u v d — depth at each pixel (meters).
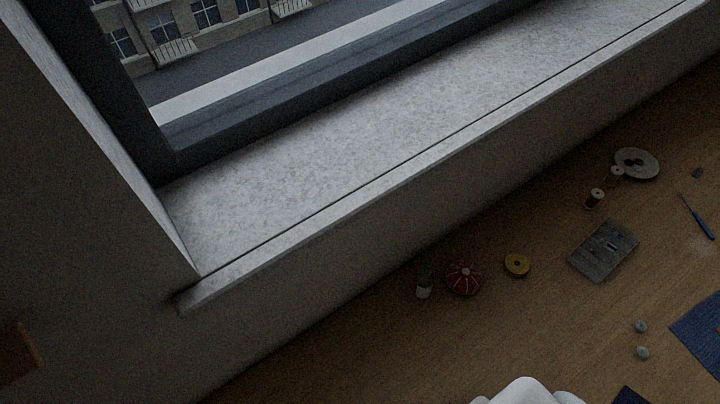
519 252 0.874
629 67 0.870
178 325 0.527
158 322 0.498
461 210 0.856
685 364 0.735
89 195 0.328
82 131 0.291
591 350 0.754
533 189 0.968
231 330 0.620
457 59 0.711
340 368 0.750
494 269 0.853
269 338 0.722
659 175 0.979
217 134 0.564
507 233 0.901
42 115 0.269
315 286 0.689
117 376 0.524
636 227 0.900
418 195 0.686
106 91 0.440
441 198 0.751
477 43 0.736
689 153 1.015
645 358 0.743
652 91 1.104
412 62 0.701
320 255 0.625
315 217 0.532
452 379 0.733
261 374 0.749
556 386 0.721
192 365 0.622
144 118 0.486
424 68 0.700
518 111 0.633
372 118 0.634
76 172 0.309
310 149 0.601
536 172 0.984
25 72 0.248
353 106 0.651
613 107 0.995
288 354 0.768
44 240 0.332
